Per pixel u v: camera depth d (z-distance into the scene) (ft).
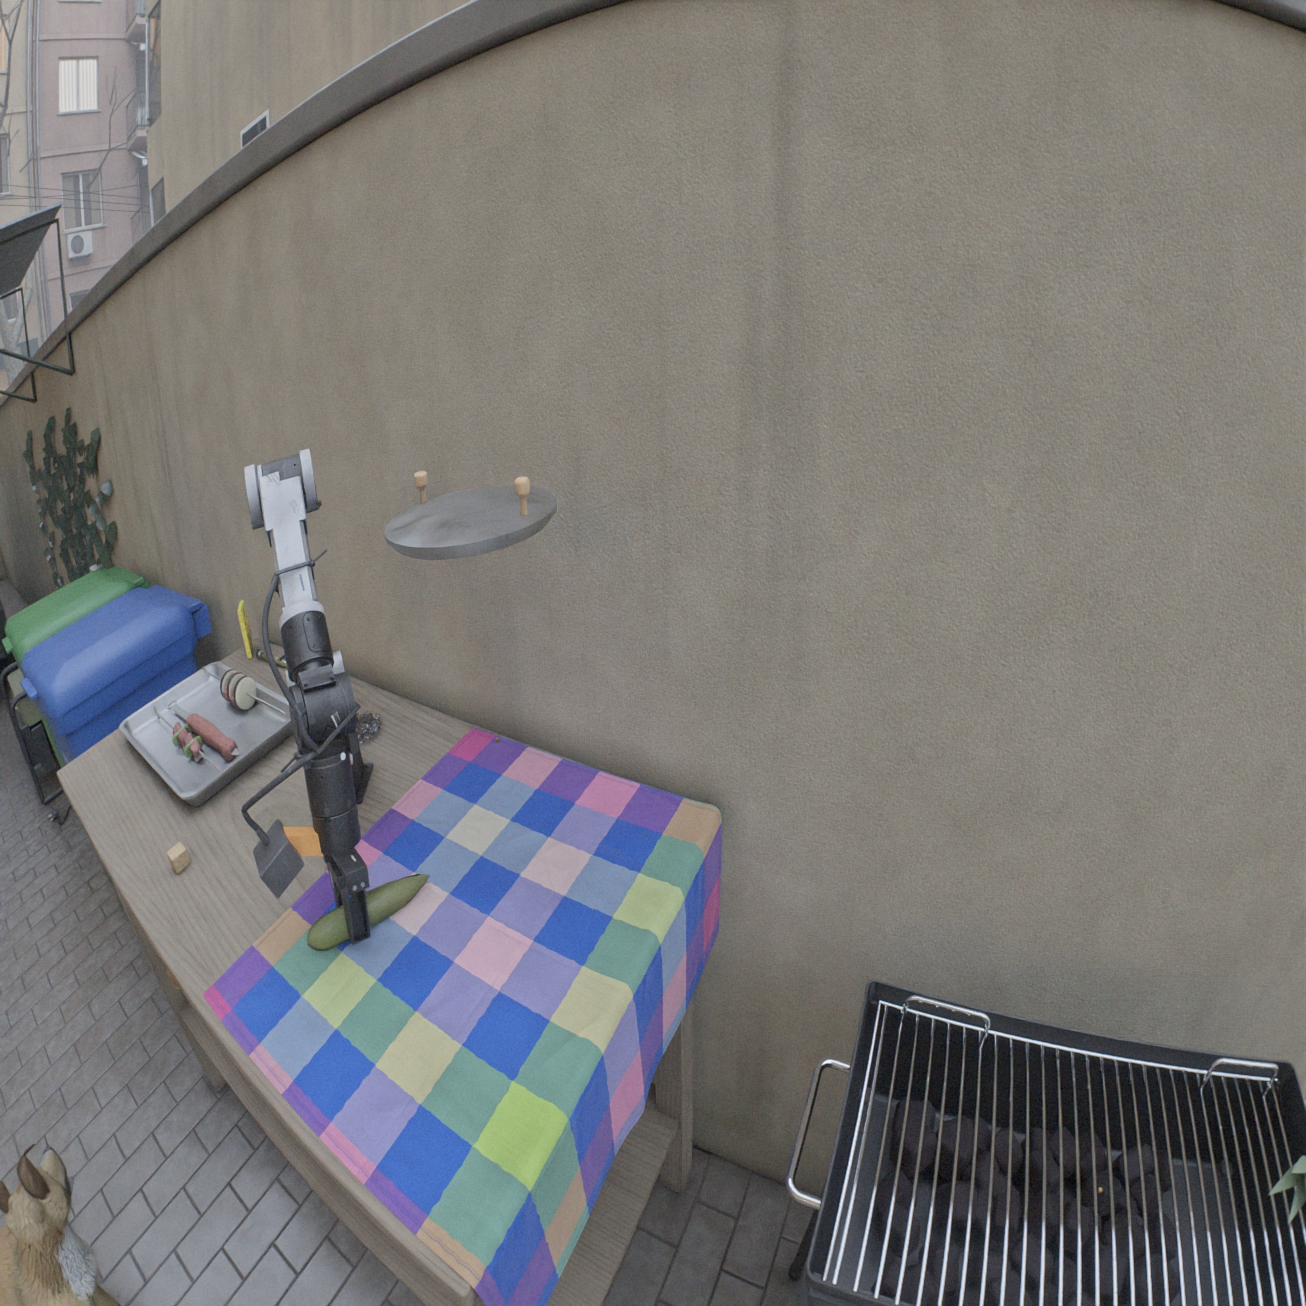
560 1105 1.700
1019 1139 1.956
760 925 3.060
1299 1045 1.800
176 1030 4.337
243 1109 3.902
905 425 2.050
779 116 1.889
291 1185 3.501
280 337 3.414
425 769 3.117
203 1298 2.652
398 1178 1.474
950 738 2.315
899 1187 1.750
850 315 2.017
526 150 2.333
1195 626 1.726
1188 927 2.003
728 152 2.009
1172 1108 1.655
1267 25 0.993
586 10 2.015
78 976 4.497
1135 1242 1.344
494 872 2.529
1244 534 1.550
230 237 3.398
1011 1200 1.616
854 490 2.207
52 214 5.019
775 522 2.387
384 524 3.426
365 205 2.794
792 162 1.927
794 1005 3.136
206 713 3.538
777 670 2.580
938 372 1.940
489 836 2.710
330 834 2.034
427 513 2.043
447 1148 1.569
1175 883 1.993
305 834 2.006
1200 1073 1.569
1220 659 1.702
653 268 2.277
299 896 2.353
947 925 2.568
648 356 2.405
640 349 2.410
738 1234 3.487
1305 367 1.279
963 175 1.691
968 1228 1.417
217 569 4.754
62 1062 3.687
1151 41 1.236
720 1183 3.791
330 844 2.038
